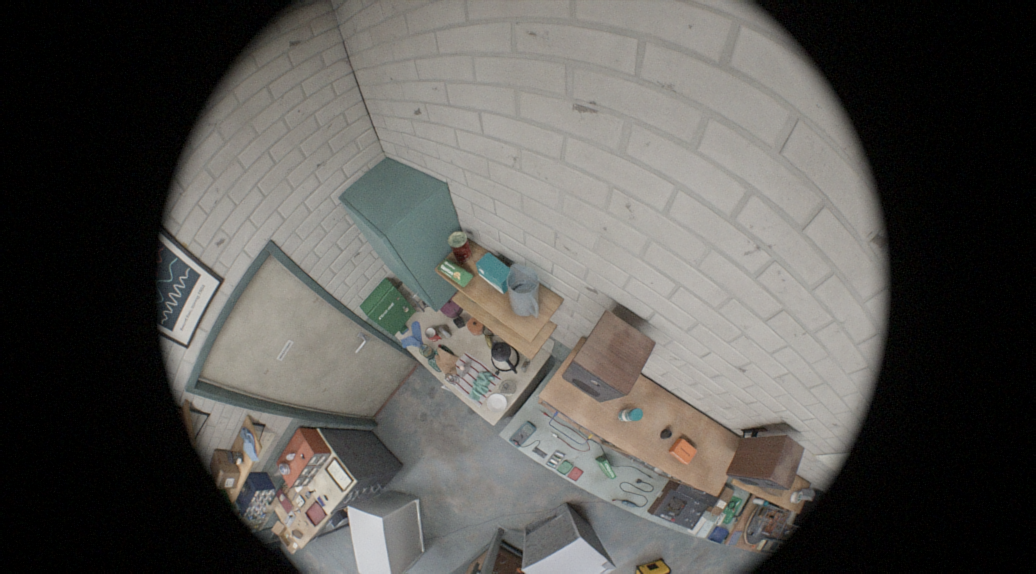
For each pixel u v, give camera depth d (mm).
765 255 304
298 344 1104
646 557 1325
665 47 192
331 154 758
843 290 184
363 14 327
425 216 861
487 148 595
